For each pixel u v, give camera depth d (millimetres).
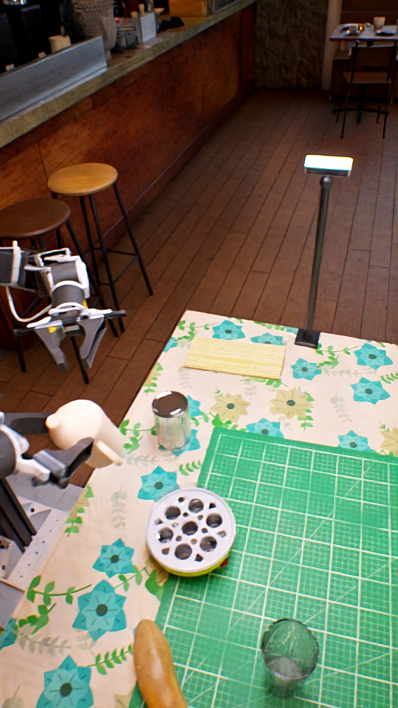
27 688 718
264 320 2485
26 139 2161
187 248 3072
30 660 747
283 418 1081
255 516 907
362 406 1092
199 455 1021
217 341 1275
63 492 1258
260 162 4063
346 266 2809
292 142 4380
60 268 816
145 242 3165
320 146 4264
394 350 1221
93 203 2105
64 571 852
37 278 886
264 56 5596
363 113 4901
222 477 975
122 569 849
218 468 992
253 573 827
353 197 3471
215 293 2689
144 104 3227
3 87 1979
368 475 956
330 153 4127
